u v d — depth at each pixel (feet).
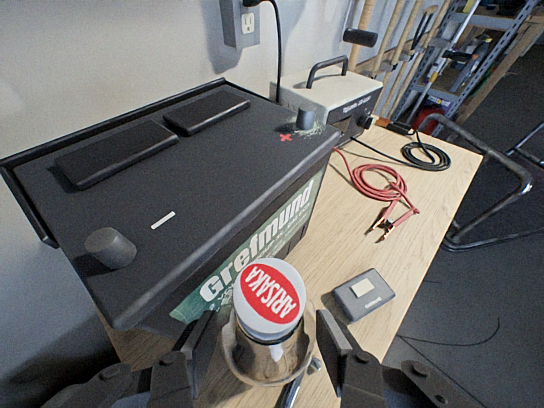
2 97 0.880
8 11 0.779
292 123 0.673
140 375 0.257
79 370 2.296
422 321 3.454
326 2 1.876
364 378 0.232
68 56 0.949
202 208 0.449
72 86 1.013
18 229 1.179
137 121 0.673
